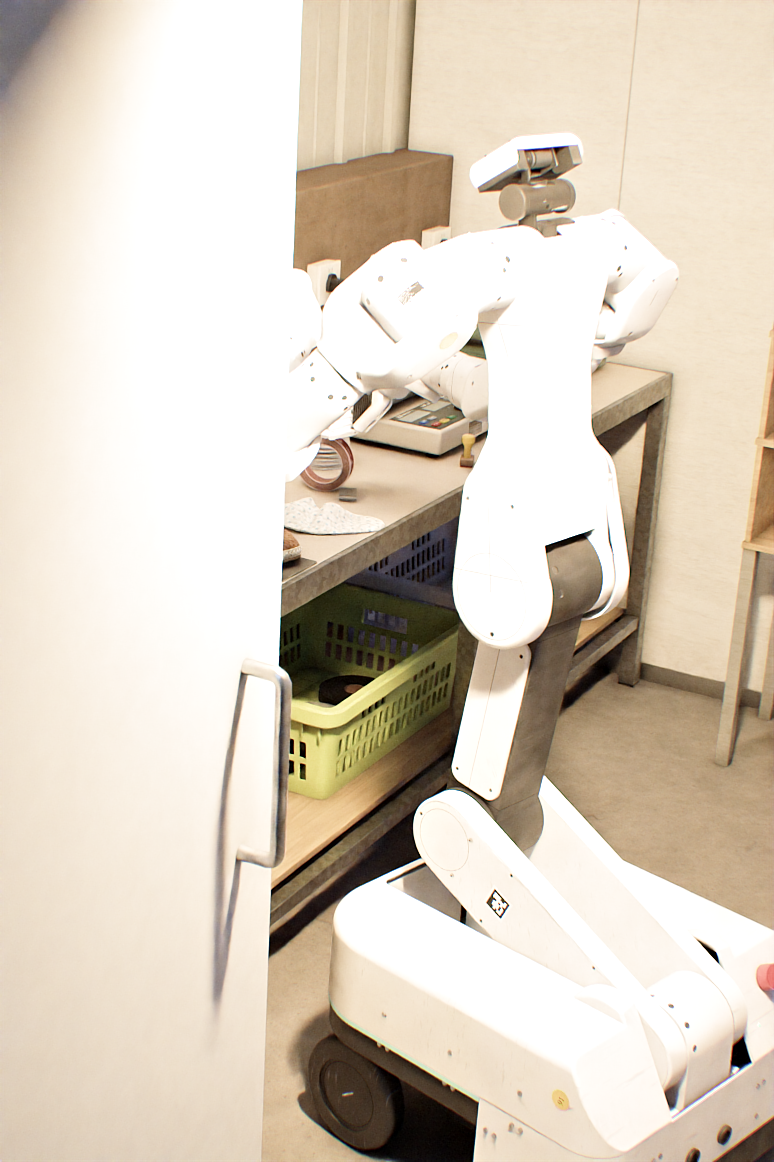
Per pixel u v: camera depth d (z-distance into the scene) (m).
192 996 1.877
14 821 1.531
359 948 2.842
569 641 2.791
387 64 4.469
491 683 2.800
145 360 1.556
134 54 1.451
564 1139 2.628
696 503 4.534
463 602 2.725
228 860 1.883
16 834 1.538
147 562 1.627
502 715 2.800
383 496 3.497
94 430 1.512
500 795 2.854
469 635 3.779
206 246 1.602
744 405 4.401
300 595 3.102
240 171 1.624
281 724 1.819
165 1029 1.841
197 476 1.670
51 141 1.383
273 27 1.621
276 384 1.761
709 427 4.460
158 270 1.545
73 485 1.503
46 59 1.358
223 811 1.851
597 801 4.128
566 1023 2.668
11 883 1.547
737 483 4.468
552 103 4.403
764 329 4.323
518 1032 2.653
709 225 4.311
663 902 2.990
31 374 1.423
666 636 4.681
